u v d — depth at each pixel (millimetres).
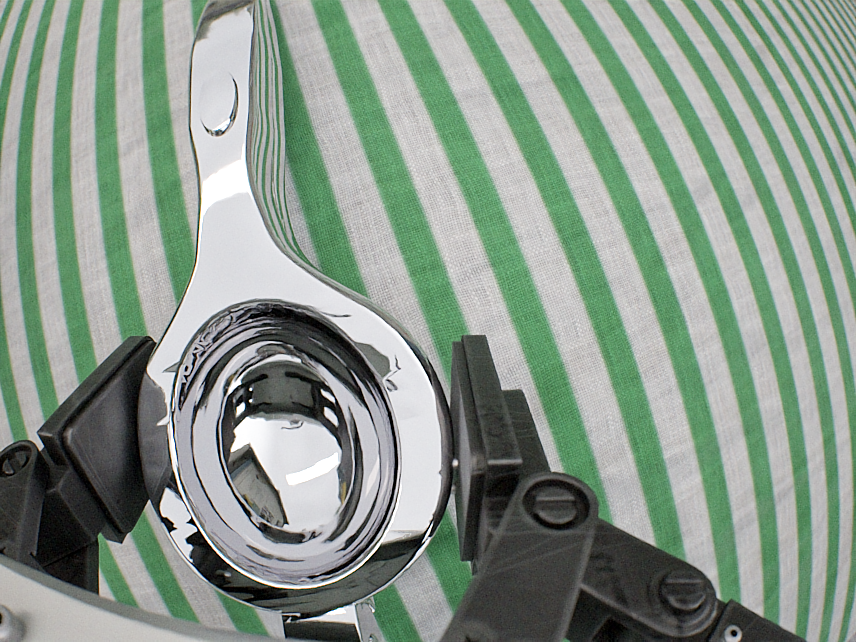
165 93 117
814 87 140
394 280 116
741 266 125
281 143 94
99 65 117
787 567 116
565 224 121
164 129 116
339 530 87
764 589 114
